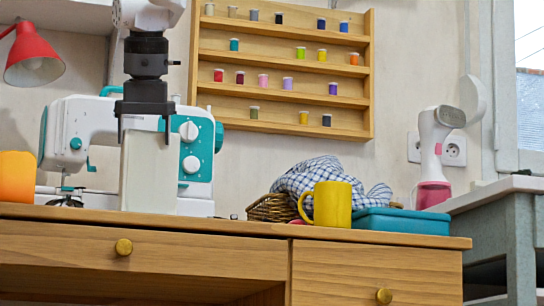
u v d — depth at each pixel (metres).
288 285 2.155
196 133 2.377
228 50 2.761
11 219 2.055
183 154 2.377
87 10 2.557
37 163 2.404
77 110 2.335
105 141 2.412
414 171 2.895
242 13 2.846
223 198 2.732
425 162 2.797
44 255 2.018
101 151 2.670
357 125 2.870
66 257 2.029
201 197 2.373
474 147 2.961
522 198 2.297
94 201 2.280
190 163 2.361
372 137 2.821
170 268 2.079
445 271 2.237
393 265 2.208
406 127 2.916
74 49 2.706
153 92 2.164
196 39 2.743
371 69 2.862
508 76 3.017
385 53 2.946
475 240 2.468
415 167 2.899
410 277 2.213
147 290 2.364
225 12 2.833
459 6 3.042
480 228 2.450
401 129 2.911
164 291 2.374
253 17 2.816
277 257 2.143
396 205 2.537
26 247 2.012
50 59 2.457
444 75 2.982
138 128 2.364
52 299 2.493
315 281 2.154
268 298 2.256
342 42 2.885
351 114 2.872
